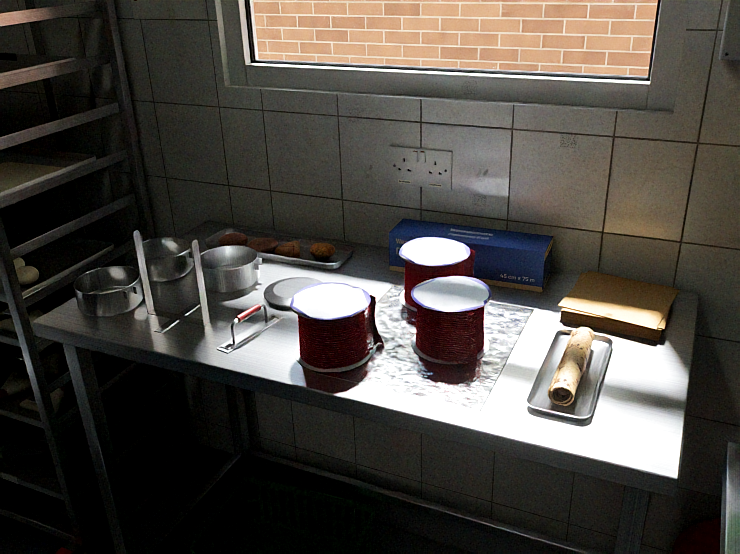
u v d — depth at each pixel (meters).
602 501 1.773
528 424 1.092
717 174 1.356
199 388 2.228
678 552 1.482
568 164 1.465
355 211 1.724
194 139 1.836
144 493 2.286
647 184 1.416
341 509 2.011
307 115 1.671
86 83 1.909
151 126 1.878
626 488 1.055
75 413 1.859
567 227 1.521
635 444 1.042
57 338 1.426
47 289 1.713
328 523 2.145
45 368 2.041
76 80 1.919
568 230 1.523
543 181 1.501
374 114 1.599
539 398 1.149
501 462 1.854
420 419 1.122
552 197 1.508
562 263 1.559
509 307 1.425
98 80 1.888
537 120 1.454
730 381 1.512
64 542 2.112
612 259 1.509
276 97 1.685
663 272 1.475
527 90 1.460
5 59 1.808
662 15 1.304
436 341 1.246
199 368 1.288
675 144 1.365
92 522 1.974
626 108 1.396
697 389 1.550
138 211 1.949
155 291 1.542
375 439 2.006
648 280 1.495
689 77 1.308
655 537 1.752
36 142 2.080
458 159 1.560
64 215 2.158
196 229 1.857
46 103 1.999
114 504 1.653
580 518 1.823
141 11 1.741
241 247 1.609
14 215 2.185
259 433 2.198
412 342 1.315
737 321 1.454
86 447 1.956
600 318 1.329
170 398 2.307
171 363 1.314
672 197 1.407
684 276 1.461
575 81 1.414
